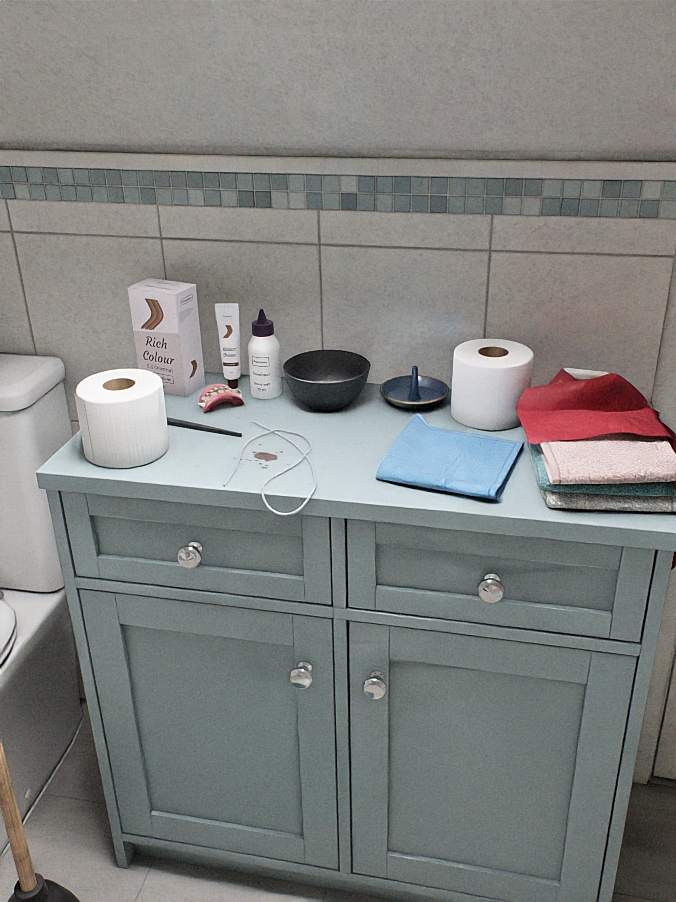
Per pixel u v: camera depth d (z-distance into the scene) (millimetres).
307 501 1087
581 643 1112
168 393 1378
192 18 1026
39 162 1353
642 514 1043
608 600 1086
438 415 1294
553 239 1246
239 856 1445
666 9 924
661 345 1291
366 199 1275
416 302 1330
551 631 1120
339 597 1160
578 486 1039
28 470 1421
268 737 1320
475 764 1257
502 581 1106
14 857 1330
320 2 973
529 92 1083
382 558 1128
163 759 1391
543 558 1069
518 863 1329
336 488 1110
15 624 1415
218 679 1287
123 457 1156
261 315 1311
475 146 1211
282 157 1272
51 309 1468
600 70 1028
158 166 1316
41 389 1408
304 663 1223
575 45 992
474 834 1321
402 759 1283
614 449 1061
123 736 1374
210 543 1176
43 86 1200
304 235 1319
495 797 1278
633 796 1639
